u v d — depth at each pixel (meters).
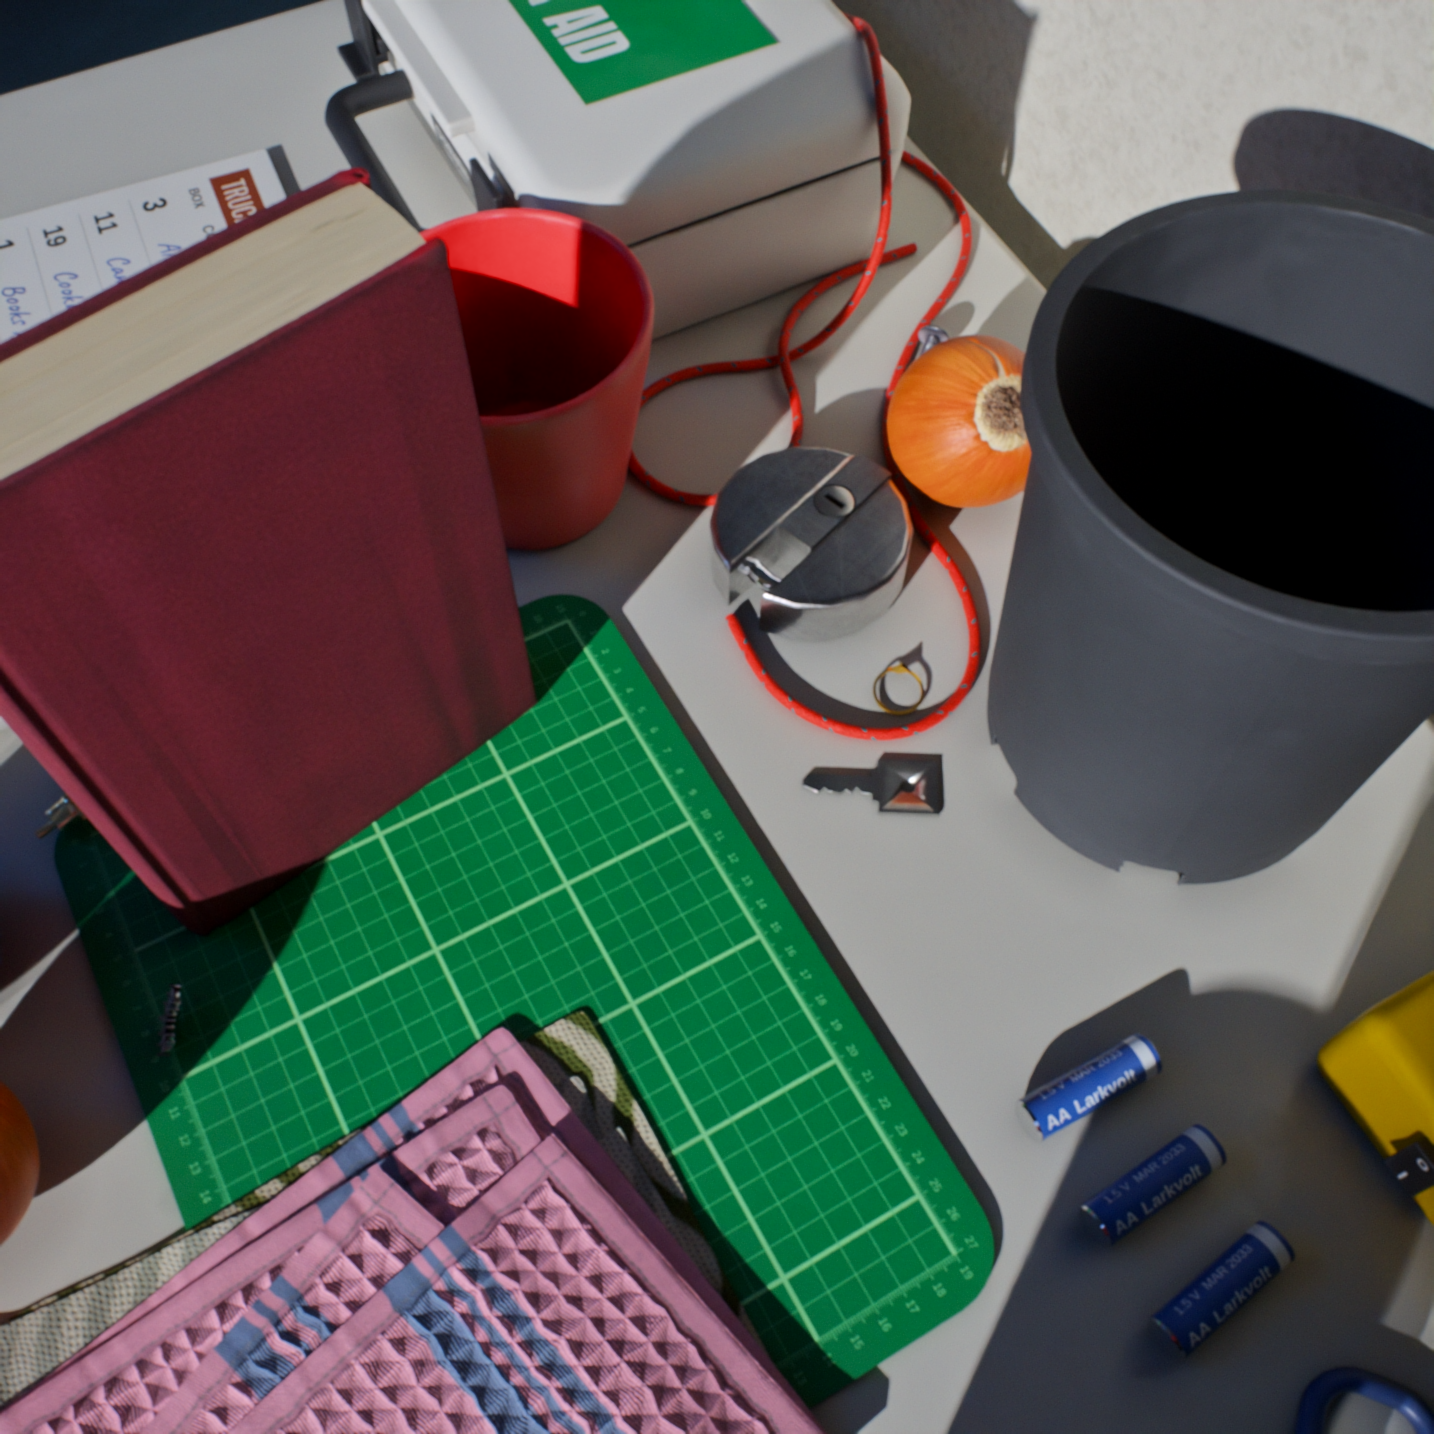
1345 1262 0.439
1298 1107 0.463
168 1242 0.437
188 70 0.722
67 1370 0.412
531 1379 0.404
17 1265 0.432
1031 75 0.659
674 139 0.562
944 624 0.557
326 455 0.361
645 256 0.576
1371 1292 0.435
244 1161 0.446
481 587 0.452
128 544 0.335
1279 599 0.342
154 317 0.330
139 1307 0.422
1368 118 0.498
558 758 0.521
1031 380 0.381
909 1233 0.439
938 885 0.501
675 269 0.593
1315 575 0.519
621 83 0.578
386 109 0.709
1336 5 0.491
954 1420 0.415
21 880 0.496
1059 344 0.406
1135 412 0.482
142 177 0.681
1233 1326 0.429
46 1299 0.428
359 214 0.348
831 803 0.517
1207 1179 0.451
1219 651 0.370
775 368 0.624
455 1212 0.432
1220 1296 0.420
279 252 0.341
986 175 0.726
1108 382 0.462
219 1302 0.418
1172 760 0.423
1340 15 0.491
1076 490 0.362
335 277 0.337
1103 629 0.398
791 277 0.637
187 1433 0.399
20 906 0.492
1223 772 0.419
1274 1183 0.451
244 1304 0.418
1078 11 0.612
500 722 0.520
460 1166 0.439
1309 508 0.504
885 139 0.575
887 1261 0.434
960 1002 0.480
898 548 0.542
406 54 0.599
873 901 0.498
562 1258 0.423
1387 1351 0.426
